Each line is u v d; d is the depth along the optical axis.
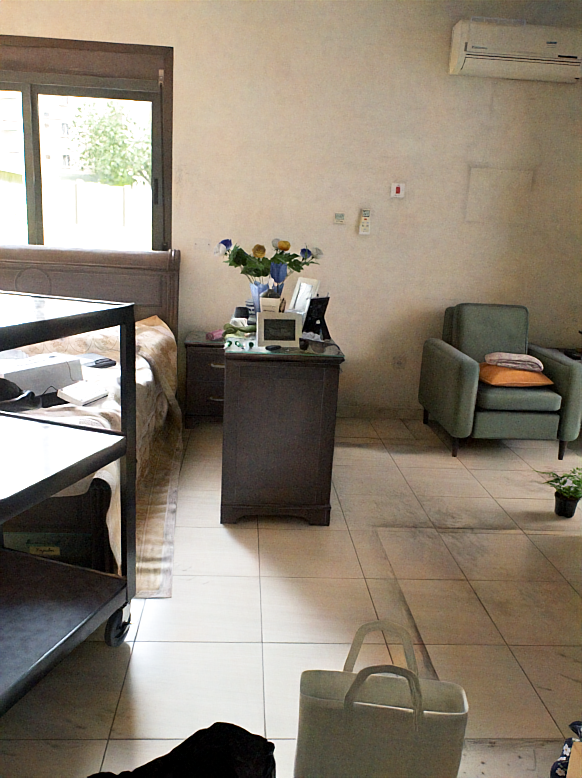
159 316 4.198
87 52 3.954
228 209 4.236
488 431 3.840
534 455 4.025
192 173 4.167
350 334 4.491
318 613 2.263
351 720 1.366
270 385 2.755
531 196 4.328
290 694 1.866
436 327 4.514
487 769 1.641
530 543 2.867
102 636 2.077
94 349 3.680
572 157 4.280
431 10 4.010
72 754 1.619
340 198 4.259
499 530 2.976
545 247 4.418
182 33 3.962
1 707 1.518
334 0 3.965
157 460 3.545
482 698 1.891
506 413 3.827
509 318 4.244
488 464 3.823
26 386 2.778
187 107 4.068
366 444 4.063
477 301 4.485
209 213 4.235
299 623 2.200
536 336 4.572
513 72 3.993
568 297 4.515
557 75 4.011
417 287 4.436
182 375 4.494
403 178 4.251
